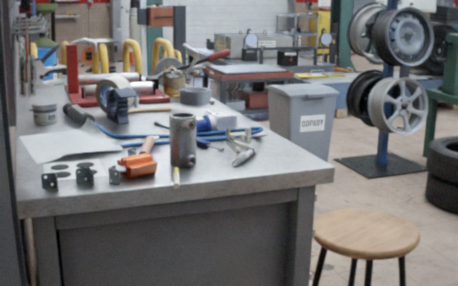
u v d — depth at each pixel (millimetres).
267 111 5574
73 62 2004
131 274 1246
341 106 5786
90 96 1980
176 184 1130
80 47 9990
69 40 9891
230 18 10571
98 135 1516
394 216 1712
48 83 2274
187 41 10350
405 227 1630
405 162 4300
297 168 1270
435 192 3402
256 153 1352
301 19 11353
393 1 3911
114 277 1233
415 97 3949
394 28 3762
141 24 6069
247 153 1323
